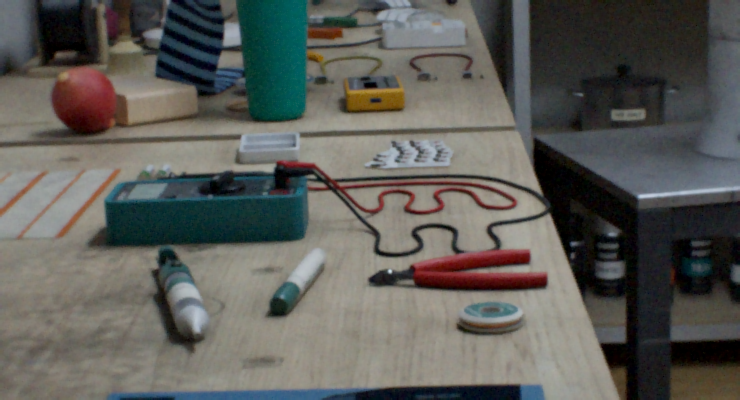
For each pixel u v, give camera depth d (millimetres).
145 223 1248
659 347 1764
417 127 1724
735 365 3343
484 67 2151
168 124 1799
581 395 882
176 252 1228
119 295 1115
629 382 1795
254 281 1138
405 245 1223
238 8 1772
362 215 1326
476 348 970
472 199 1370
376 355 964
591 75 3474
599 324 3274
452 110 1821
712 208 1743
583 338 982
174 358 973
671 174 1822
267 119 1787
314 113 1835
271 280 1139
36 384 935
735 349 3445
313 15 2880
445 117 1777
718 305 3358
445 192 1401
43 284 1151
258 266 1178
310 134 1728
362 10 2934
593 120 3280
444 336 996
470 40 2442
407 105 1867
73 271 1183
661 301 1753
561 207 2079
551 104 3490
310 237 1259
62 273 1179
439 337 994
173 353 982
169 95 1811
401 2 2914
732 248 3345
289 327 1026
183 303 1018
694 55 3459
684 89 3477
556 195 2074
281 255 1207
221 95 1994
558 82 3479
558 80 3478
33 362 975
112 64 2049
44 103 1983
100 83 1731
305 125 1760
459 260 1142
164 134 1737
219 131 1742
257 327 1029
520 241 1222
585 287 3528
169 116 1815
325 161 1557
